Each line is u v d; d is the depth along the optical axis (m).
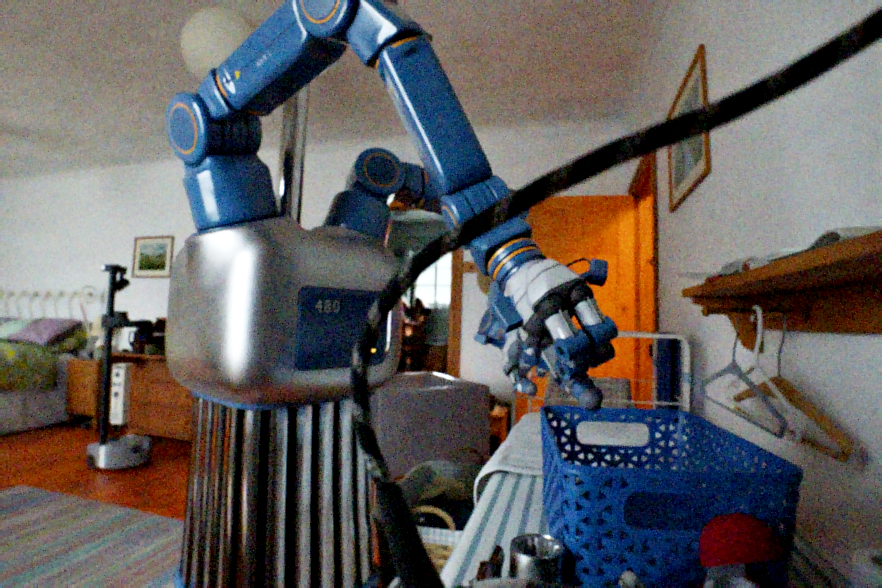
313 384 0.710
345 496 0.787
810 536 0.772
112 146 4.034
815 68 0.111
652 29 2.203
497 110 3.254
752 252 1.082
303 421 0.732
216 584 0.703
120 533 2.086
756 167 1.050
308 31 0.528
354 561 0.789
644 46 2.372
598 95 2.972
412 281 0.159
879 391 0.606
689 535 0.348
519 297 0.434
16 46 2.412
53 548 1.894
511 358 0.831
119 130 3.670
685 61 1.682
